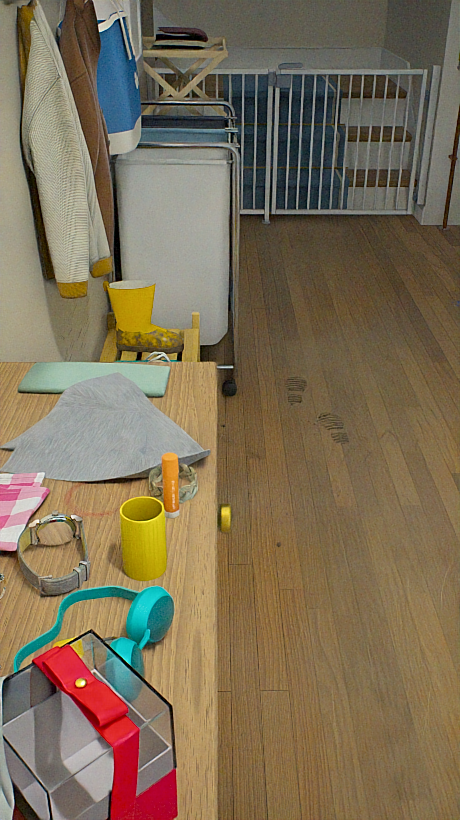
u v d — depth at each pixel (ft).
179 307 8.359
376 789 4.683
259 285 11.749
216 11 17.446
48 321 5.519
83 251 5.006
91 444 3.014
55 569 2.410
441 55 13.292
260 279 11.966
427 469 7.581
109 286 7.327
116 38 5.811
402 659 5.539
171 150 8.275
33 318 5.071
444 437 8.087
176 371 3.556
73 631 2.192
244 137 14.972
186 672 2.070
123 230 7.967
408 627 5.801
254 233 13.925
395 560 6.438
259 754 4.876
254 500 7.125
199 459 2.939
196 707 1.975
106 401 3.293
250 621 5.836
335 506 7.059
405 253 13.054
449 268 12.444
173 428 3.121
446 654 5.583
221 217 7.914
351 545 6.596
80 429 3.075
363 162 15.337
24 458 2.925
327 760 4.845
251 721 5.082
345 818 4.527
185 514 2.650
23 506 2.609
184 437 3.064
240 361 9.554
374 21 17.601
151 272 8.160
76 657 1.624
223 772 4.768
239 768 4.792
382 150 15.238
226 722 5.074
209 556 2.467
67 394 3.301
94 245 5.101
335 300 11.264
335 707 5.182
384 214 14.996
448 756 4.880
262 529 6.768
